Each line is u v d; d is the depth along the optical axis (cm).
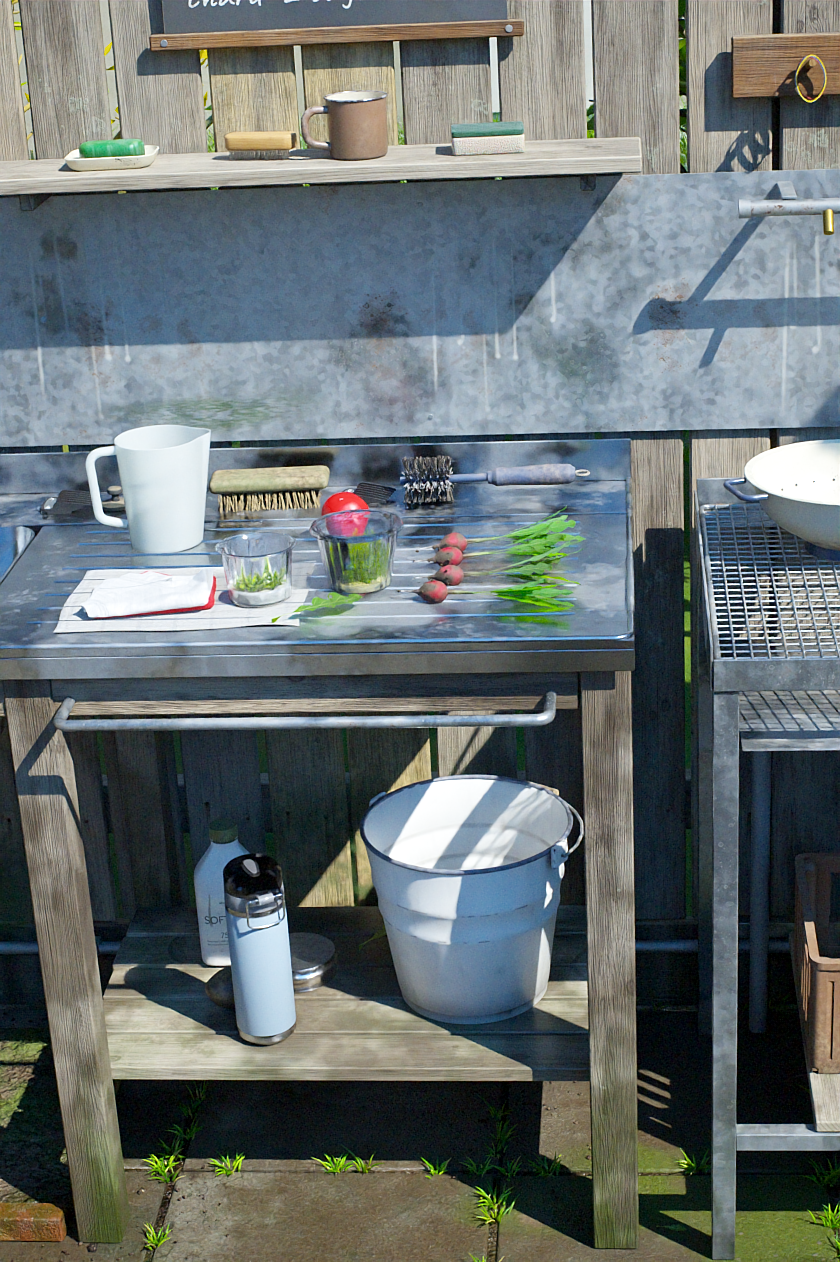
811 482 293.6
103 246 303.3
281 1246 292.5
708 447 308.4
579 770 329.0
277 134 286.9
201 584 269.7
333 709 262.1
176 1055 292.8
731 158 292.8
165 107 296.1
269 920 286.2
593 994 273.6
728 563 284.3
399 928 292.7
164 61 293.7
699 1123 313.7
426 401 308.1
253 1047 293.7
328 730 330.0
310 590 273.4
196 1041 295.8
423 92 292.8
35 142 299.3
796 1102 317.3
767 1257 285.2
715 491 304.8
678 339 301.8
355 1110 321.1
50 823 270.5
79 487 313.9
